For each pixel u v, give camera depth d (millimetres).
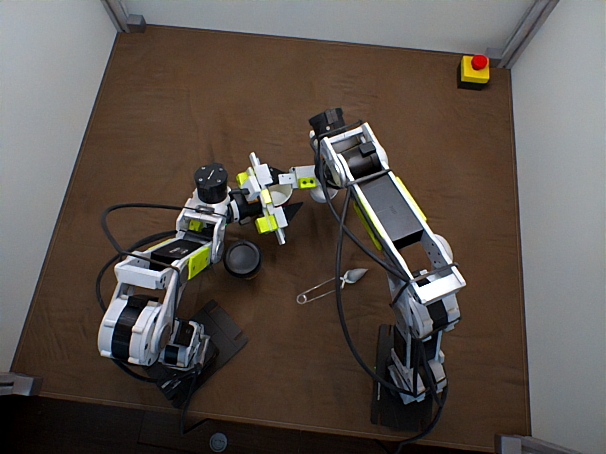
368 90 1140
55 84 954
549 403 818
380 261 546
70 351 918
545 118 951
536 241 933
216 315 934
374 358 916
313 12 1104
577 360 750
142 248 994
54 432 1588
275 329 935
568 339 782
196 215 754
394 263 533
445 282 528
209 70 1159
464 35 1119
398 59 1173
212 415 878
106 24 1139
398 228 573
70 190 1041
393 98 1132
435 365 733
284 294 960
